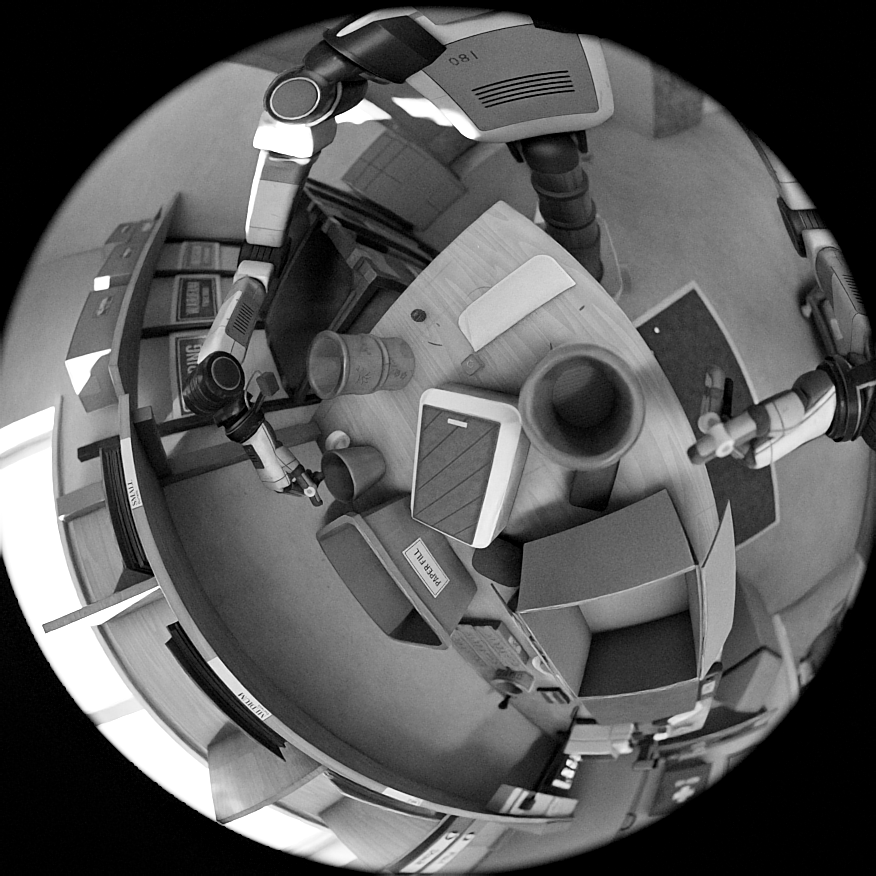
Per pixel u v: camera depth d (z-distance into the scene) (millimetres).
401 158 682
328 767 91
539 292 265
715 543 121
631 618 282
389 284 420
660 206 492
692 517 220
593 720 339
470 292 324
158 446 234
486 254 293
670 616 237
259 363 627
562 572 229
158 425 322
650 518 189
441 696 457
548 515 344
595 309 244
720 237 363
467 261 311
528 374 182
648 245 630
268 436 294
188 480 367
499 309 300
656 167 366
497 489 293
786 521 387
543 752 421
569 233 409
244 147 277
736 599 478
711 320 573
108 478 121
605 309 237
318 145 134
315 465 623
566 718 411
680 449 222
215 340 226
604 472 264
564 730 429
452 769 278
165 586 124
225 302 271
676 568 134
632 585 158
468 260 310
